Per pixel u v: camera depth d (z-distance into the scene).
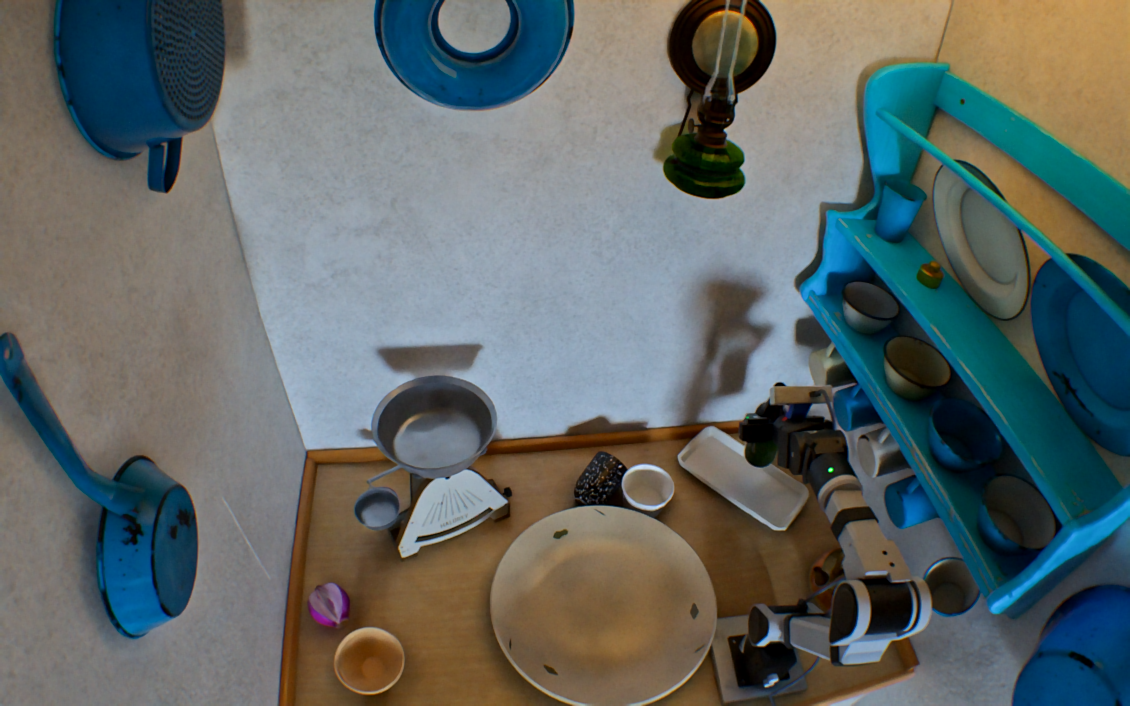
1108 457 0.546
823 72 0.787
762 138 0.849
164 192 0.534
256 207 0.792
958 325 0.724
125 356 0.495
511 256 0.925
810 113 0.830
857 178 0.919
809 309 1.101
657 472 1.133
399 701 0.823
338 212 0.824
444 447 0.920
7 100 0.300
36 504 0.338
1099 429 0.551
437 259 0.907
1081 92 0.536
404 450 0.909
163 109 0.424
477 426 0.950
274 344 0.961
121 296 0.490
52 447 0.351
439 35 0.677
